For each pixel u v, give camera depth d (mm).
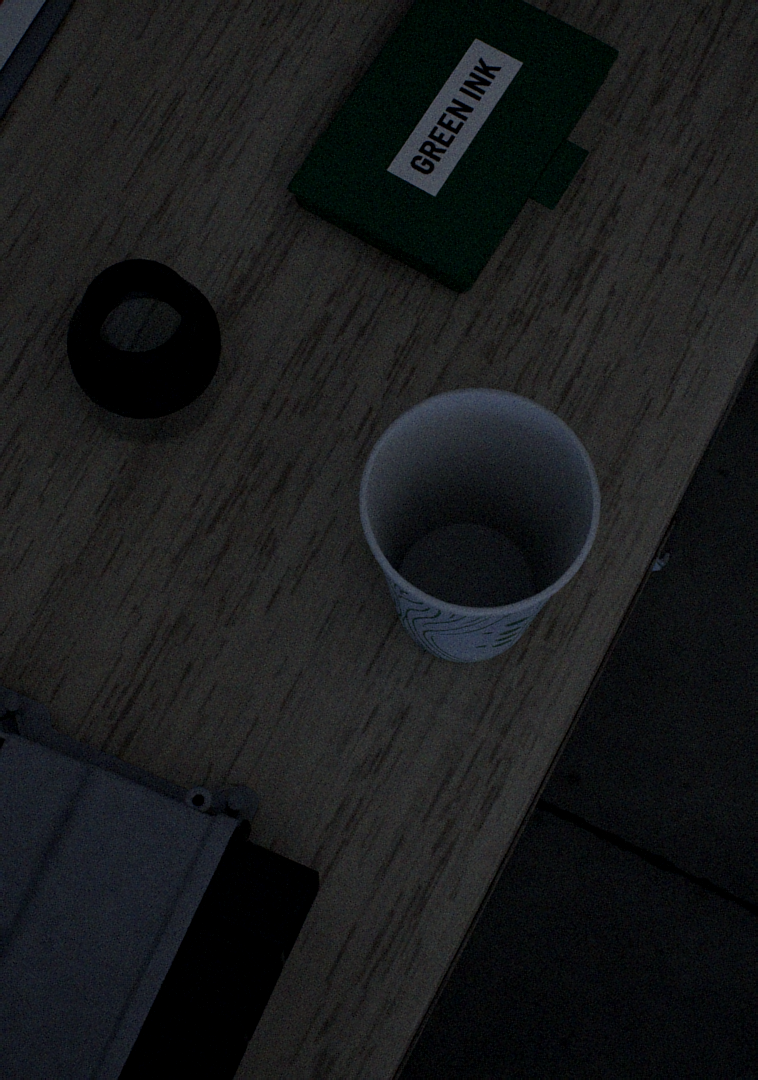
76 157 930
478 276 911
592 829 1735
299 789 849
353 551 878
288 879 797
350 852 842
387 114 917
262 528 881
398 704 860
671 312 910
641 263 916
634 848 1730
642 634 1783
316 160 911
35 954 789
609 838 1733
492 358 903
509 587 868
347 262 916
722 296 912
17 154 930
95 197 924
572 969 1702
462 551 872
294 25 949
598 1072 1678
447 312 909
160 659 865
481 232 901
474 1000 1695
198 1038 781
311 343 905
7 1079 776
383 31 948
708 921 1713
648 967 1703
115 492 885
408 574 869
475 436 809
